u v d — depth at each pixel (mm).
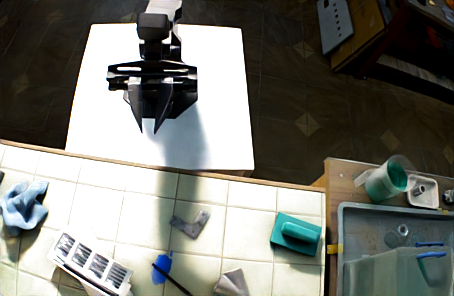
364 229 775
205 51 941
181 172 692
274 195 708
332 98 1945
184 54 924
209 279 615
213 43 959
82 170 654
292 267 652
